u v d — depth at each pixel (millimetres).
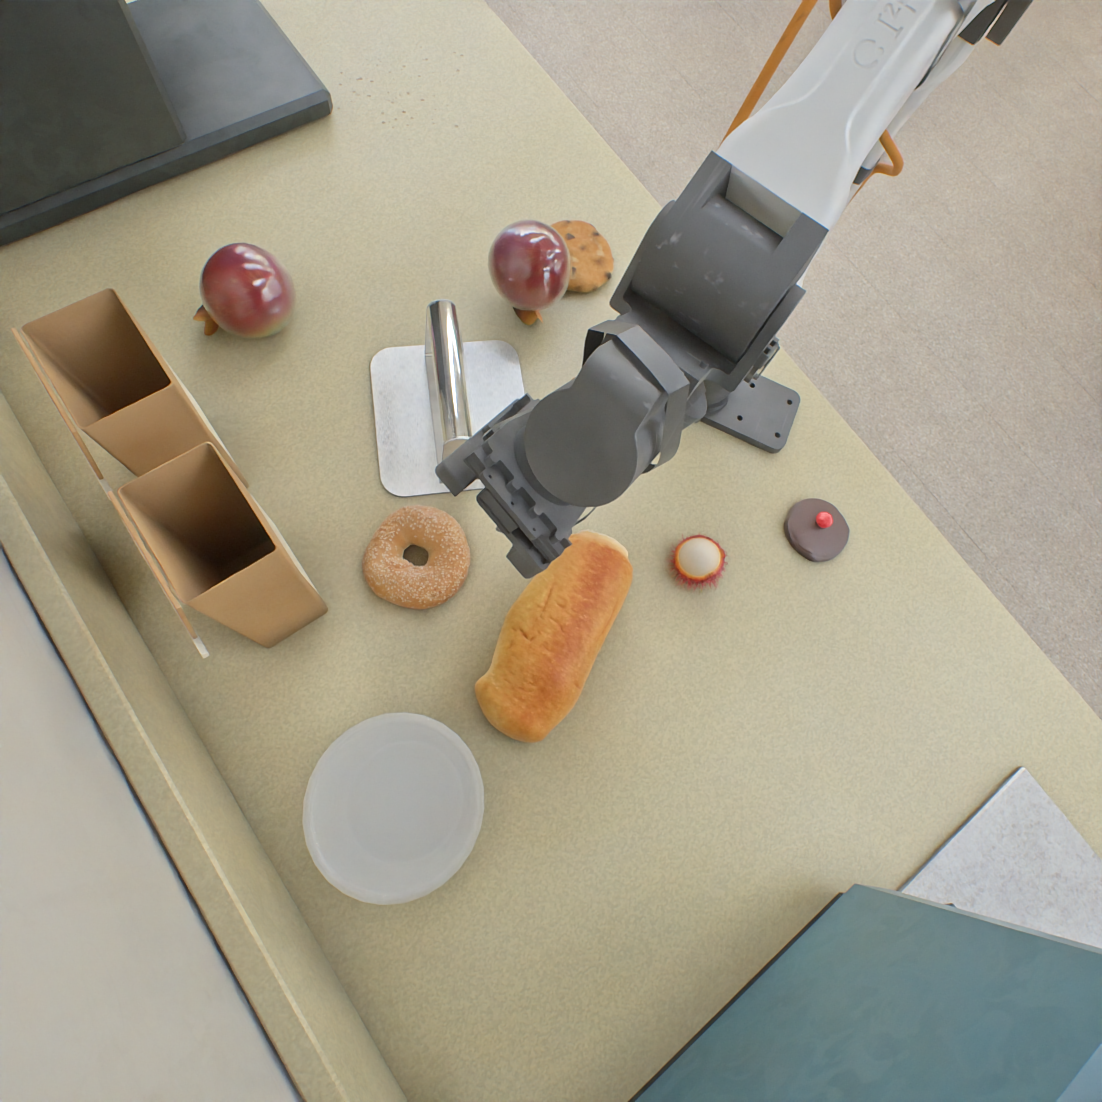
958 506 1738
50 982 274
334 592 579
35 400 597
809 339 1839
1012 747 614
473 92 769
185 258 659
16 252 638
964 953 382
